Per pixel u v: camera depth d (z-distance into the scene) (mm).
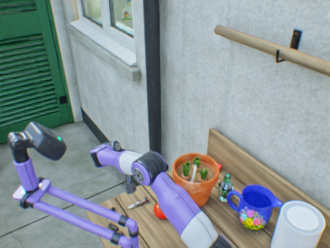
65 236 1910
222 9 972
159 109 1476
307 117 827
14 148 578
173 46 1275
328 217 835
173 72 1337
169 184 651
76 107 2948
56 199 2169
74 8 2287
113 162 743
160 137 1571
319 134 812
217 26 947
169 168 1676
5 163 2502
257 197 971
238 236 927
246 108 1018
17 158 591
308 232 768
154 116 1481
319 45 737
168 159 1652
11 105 2616
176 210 626
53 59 2617
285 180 946
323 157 823
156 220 979
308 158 866
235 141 1120
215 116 1176
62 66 2687
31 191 641
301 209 830
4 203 2140
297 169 912
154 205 1031
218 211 1008
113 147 841
